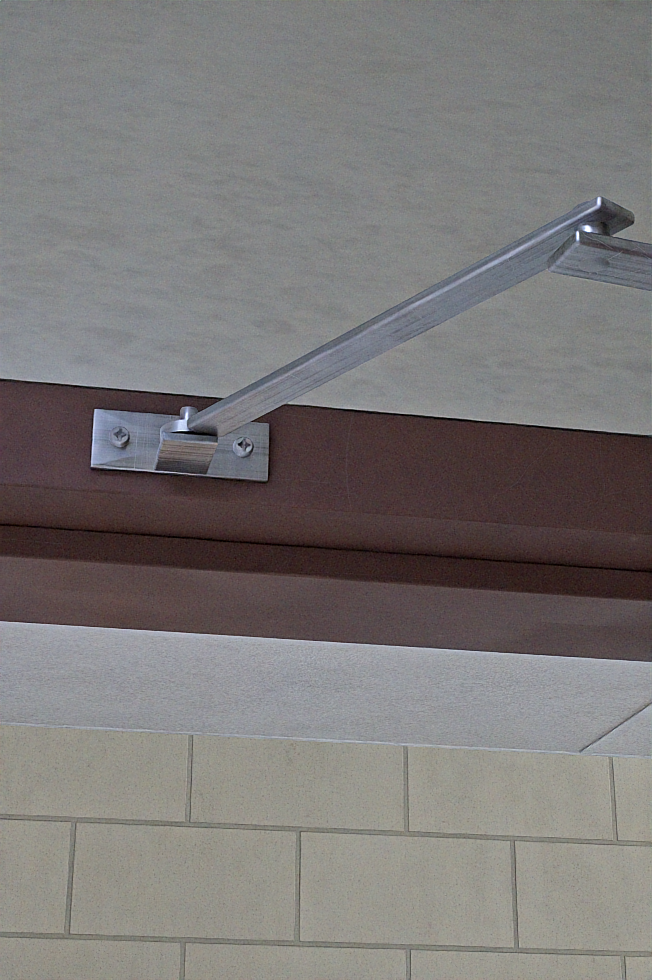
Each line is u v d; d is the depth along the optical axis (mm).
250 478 750
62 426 746
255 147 823
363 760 3101
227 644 2540
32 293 770
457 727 3005
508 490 777
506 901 3053
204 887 2958
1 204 784
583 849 3118
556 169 853
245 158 819
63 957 2868
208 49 839
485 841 3087
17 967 2847
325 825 3041
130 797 2993
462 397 792
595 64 883
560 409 800
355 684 2744
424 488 769
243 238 802
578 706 2864
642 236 847
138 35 835
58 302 770
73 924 2891
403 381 789
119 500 747
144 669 2669
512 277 583
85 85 818
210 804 3015
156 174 806
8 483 732
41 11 829
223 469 749
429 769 3119
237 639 2505
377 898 3009
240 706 2878
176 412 760
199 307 783
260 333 784
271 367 779
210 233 800
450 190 835
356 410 780
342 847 3032
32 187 790
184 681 2733
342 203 820
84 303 773
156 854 2964
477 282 587
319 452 766
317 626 918
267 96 836
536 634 930
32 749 2991
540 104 866
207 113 825
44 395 750
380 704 2860
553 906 3066
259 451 755
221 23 847
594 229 547
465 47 871
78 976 2861
